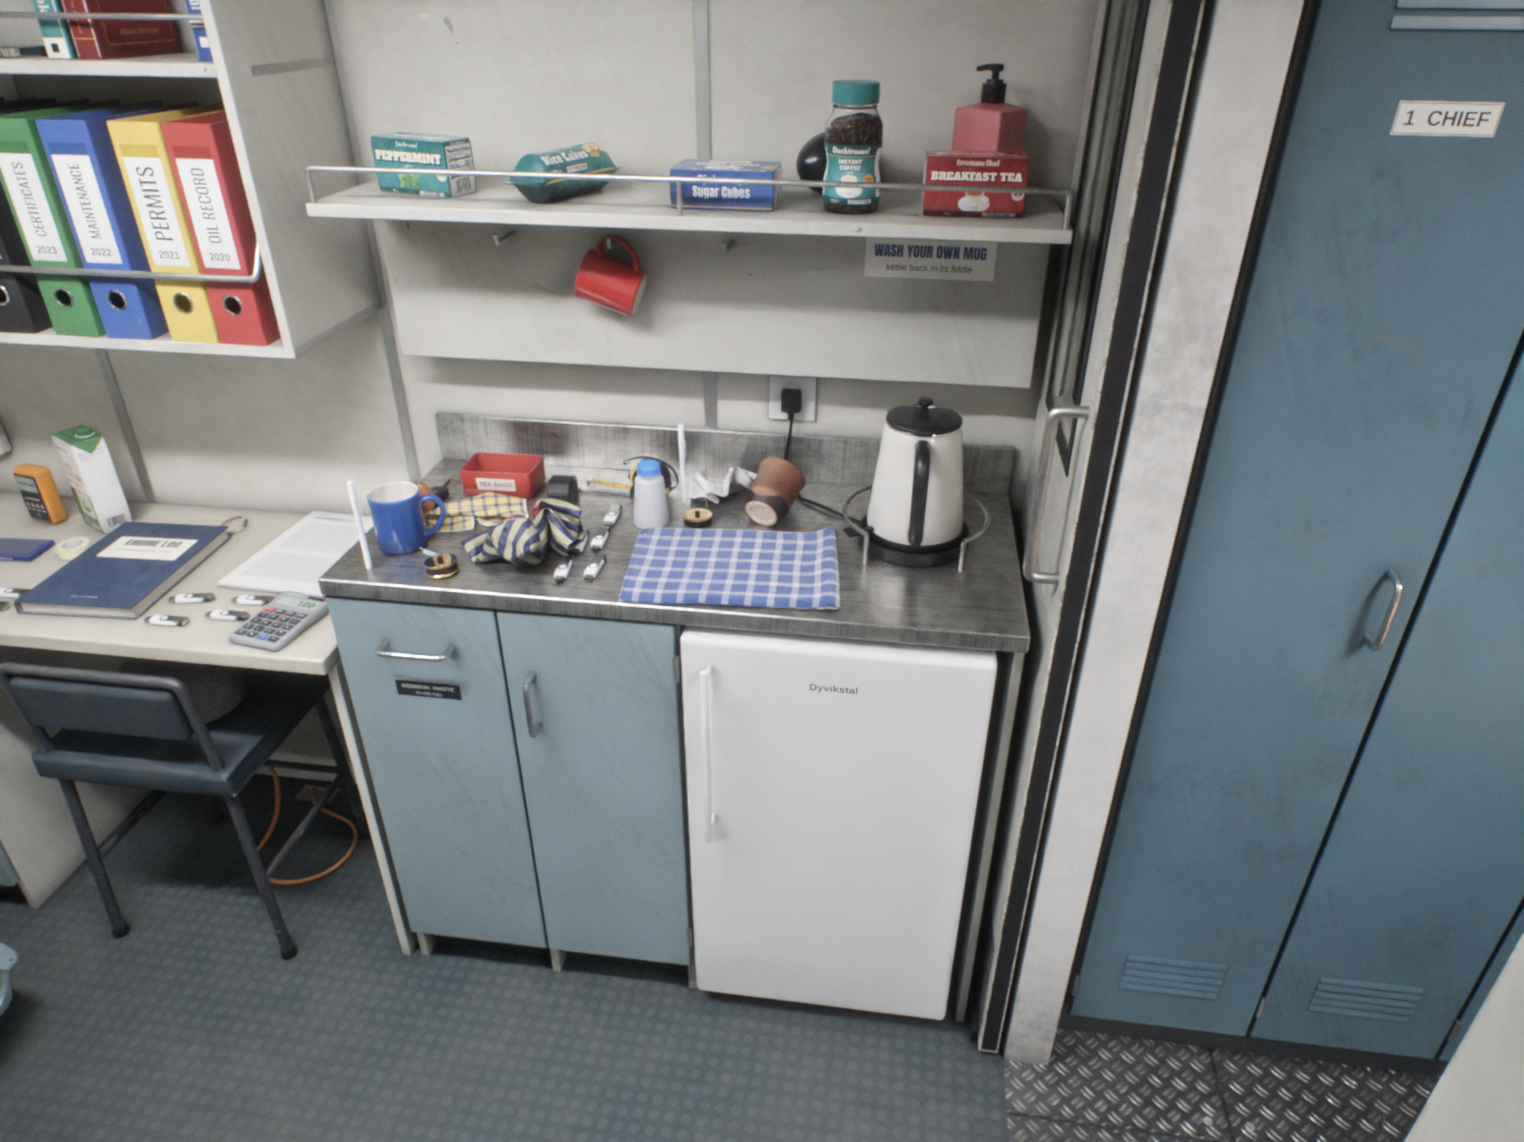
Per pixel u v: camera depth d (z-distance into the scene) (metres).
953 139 1.459
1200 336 1.141
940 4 1.458
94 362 1.953
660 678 1.553
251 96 1.414
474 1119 1.727
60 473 2.099
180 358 1.923
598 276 1.557
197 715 1.706
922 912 1.712
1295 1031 1.732
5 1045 1.840
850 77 1.522
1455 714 1.376
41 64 1.443
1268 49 0.994
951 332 1.602
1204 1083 1.797
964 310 1.582
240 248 1.484
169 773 1.781
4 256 1.544
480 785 1.725
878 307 1.598
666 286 1.628
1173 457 1.217
